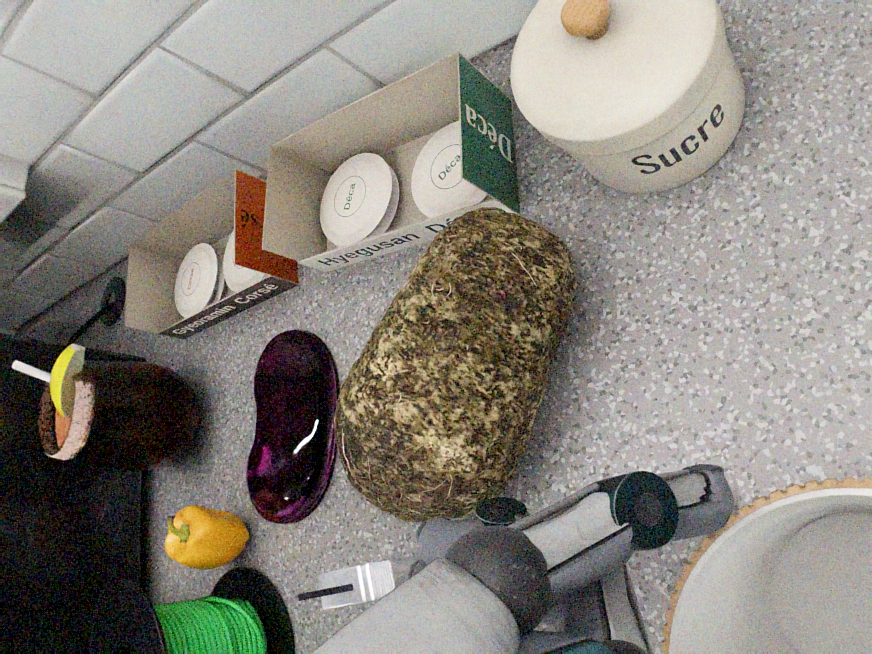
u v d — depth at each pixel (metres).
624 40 0.247
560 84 0.265
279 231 0.423
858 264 0.249
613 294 0.317
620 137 0.254
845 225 0.255
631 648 0.108
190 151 0.482
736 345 0.276
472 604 0.102
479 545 0.112
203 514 0.417
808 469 0.247
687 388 0.286
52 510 0.467
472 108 0.336
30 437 0.467
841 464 0.239
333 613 0.390
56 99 0.397
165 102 0.418
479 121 0.341
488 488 0.282
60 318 0.768
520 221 0.292
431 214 0.393
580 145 0.268
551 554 0.115
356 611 0.379
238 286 0.492
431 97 0.376
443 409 0.264
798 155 0.272
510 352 0.273
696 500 0.131
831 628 0.225
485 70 0.400
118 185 0.518
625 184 0.308
